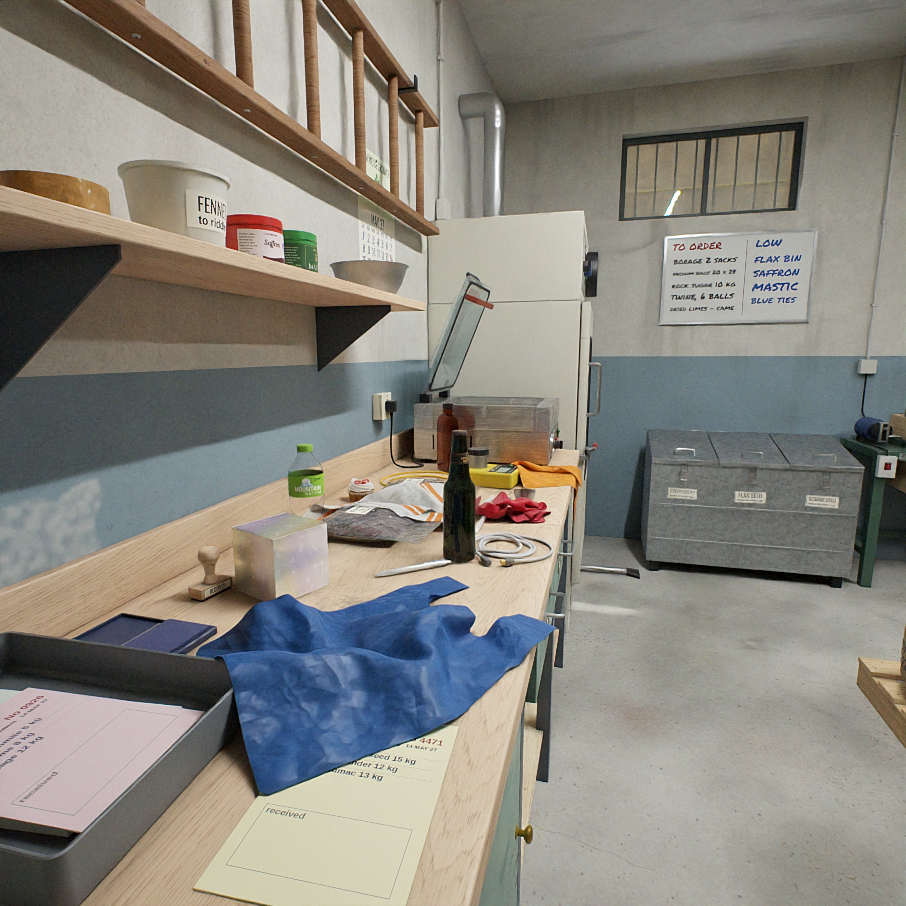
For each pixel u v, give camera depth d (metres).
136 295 0.874
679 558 3.219
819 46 2.944
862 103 3.125
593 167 3.538
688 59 3.070
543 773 1.672
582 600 2.905
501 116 2.597
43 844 0.429
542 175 3.624
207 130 1.010
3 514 0.692
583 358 2.195
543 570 0.975
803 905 1.302
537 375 2.231
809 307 3.339
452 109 2.537
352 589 0.899
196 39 0.974
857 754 1.789
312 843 0.432
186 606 0.841
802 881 1.361
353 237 1.608
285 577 0.845
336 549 1.083
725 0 2.556
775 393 3.479
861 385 3.351
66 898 0.373
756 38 2.867
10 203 0.464
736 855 1.432
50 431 0.746
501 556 1.027
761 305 3.407
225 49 1.047
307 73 1.246
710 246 3.426
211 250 0.702
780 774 1.705
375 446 1.774
